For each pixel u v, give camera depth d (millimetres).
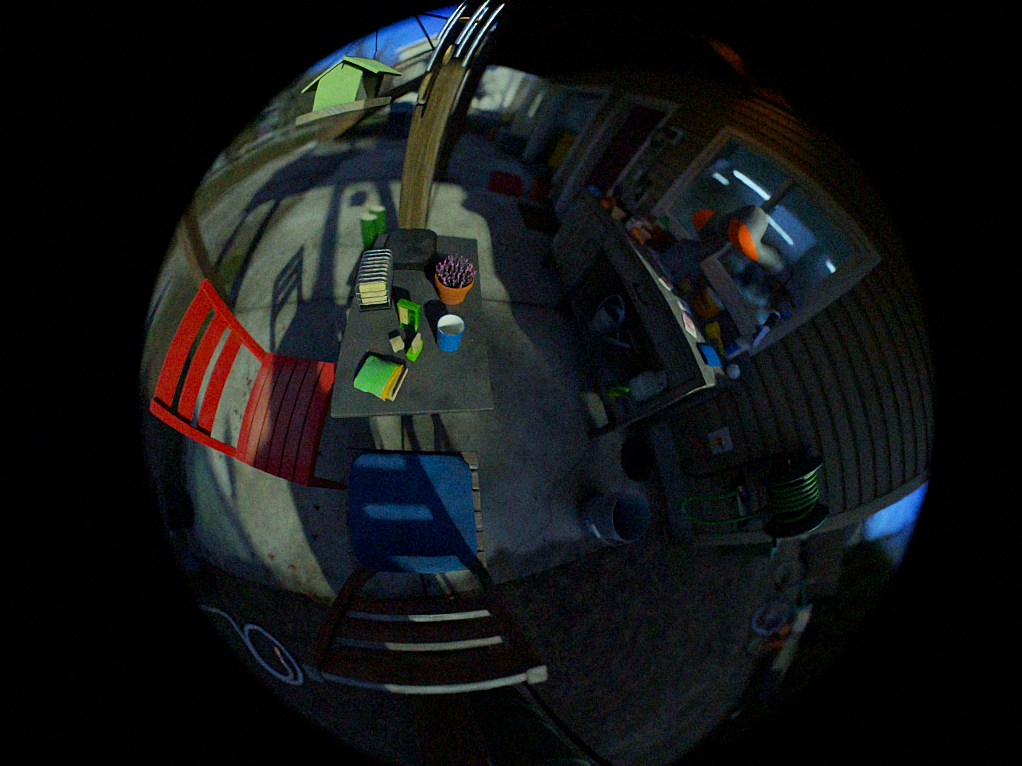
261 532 523
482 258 1814
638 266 1068
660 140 1123
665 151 1145
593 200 1281
